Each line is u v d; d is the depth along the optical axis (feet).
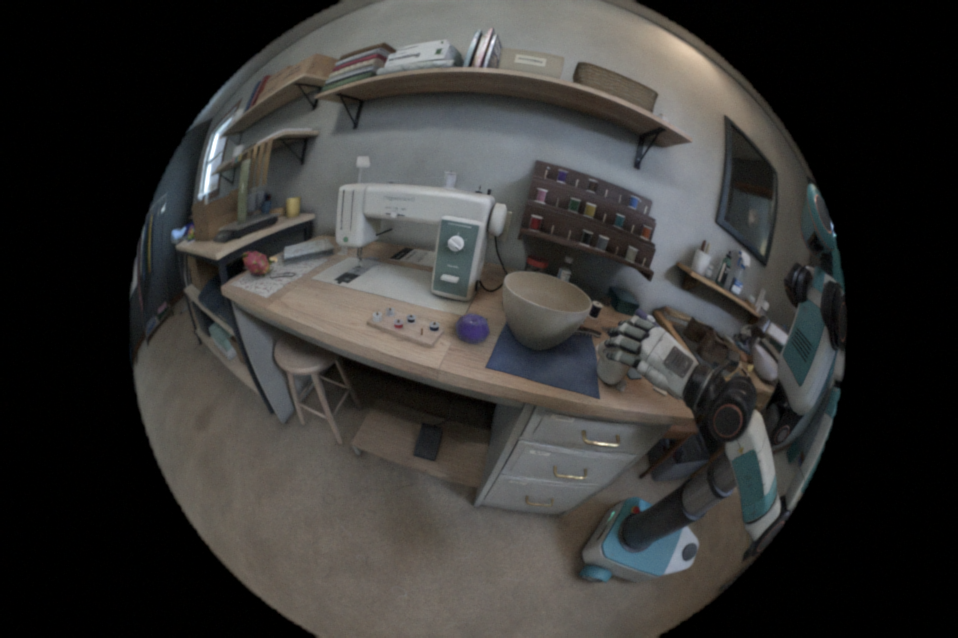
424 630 0.892
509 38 1.463
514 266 3.141
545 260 2.711
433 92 2.077
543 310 1.423
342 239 1.993
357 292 1.967
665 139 1.678
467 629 1.020
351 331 1.533
